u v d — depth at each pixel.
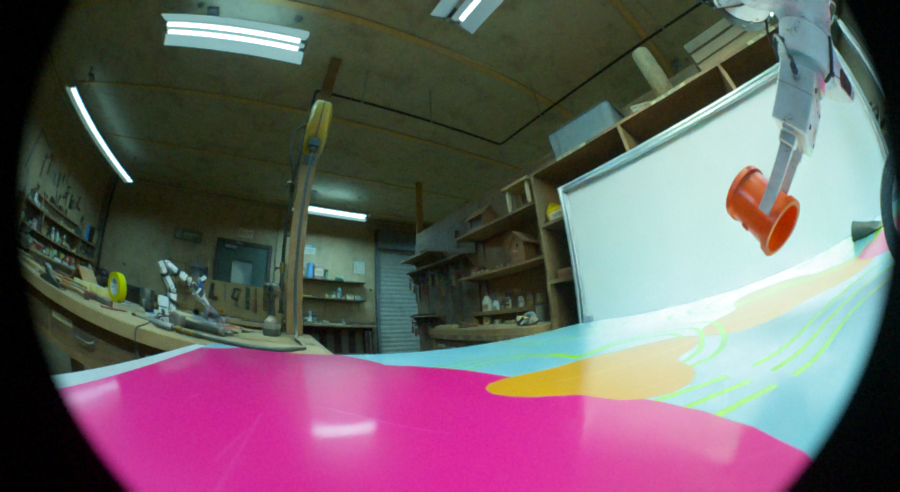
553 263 1.470
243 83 1.959
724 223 0.656
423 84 2.399
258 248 4.087
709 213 0.712
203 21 1.018
